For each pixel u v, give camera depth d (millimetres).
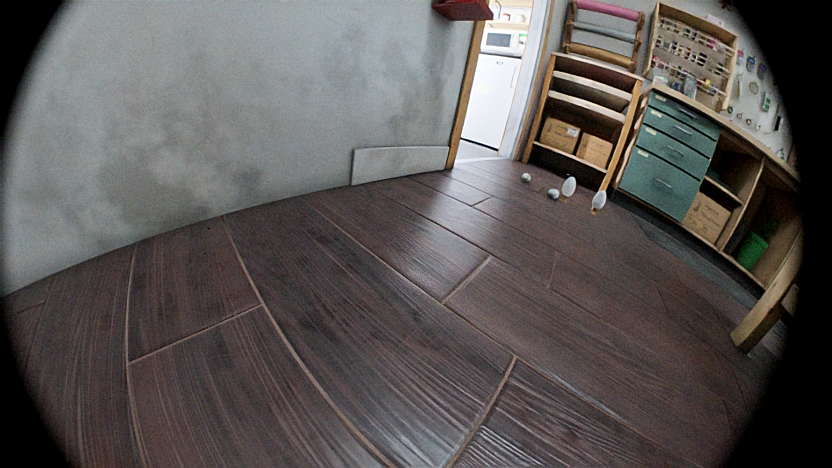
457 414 152
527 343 223
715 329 220
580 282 341
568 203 824
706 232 744
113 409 68
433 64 543
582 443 117
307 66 330
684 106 659
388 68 453
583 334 236
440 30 490
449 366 193
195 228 296
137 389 94
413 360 195
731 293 386
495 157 1445
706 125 565
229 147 304
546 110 1796
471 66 645
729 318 250
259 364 160
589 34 1217
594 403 152
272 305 218
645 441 97
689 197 777
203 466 75
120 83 132
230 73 246
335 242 336
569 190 815
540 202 727
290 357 174
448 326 236
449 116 717
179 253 242
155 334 142
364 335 211
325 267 286
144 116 180
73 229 135
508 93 1572
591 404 152
